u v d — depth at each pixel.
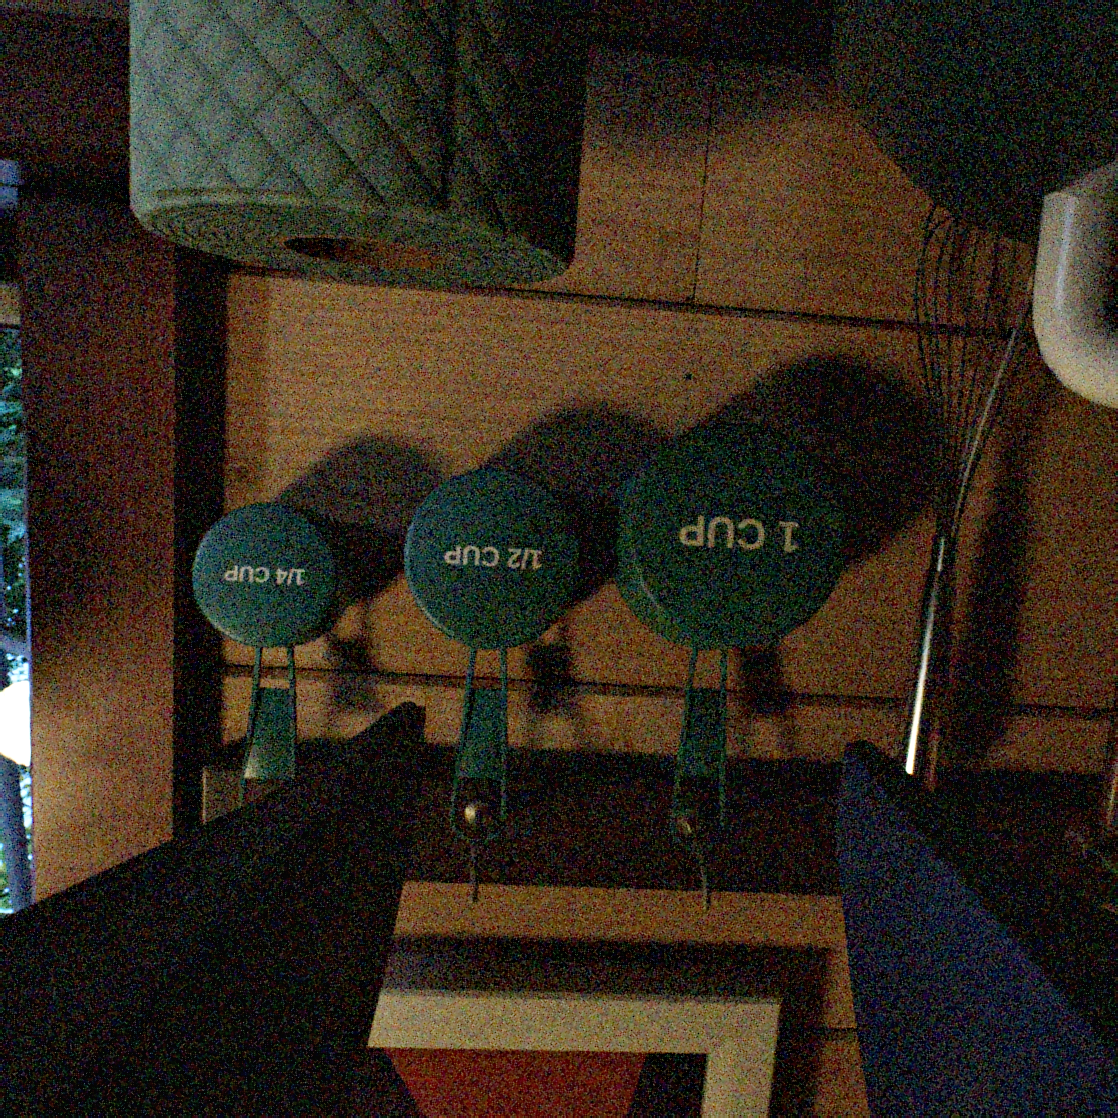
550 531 0.344
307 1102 0.076
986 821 0.407
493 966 0.411
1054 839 0.411
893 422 0.393
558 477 0.387
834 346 0.386
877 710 0.413
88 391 0.351
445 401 0.378
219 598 0.337
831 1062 0.440
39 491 0.355
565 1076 0.410
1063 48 0.138
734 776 0.408
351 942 0.084
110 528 0.359
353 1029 0.088
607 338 0.379
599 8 0.343
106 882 0.063
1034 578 0.409
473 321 0.374
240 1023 0.061
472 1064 0.405
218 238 0.235
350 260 0.259
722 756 0.379
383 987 0.390
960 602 0.408
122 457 0.355
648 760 0.409
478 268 0.251
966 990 0.072
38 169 0.322
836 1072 0.441
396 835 0.097
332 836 0.077
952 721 0.417
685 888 0.402
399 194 0.188
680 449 0.342
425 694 0.397
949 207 0.227
